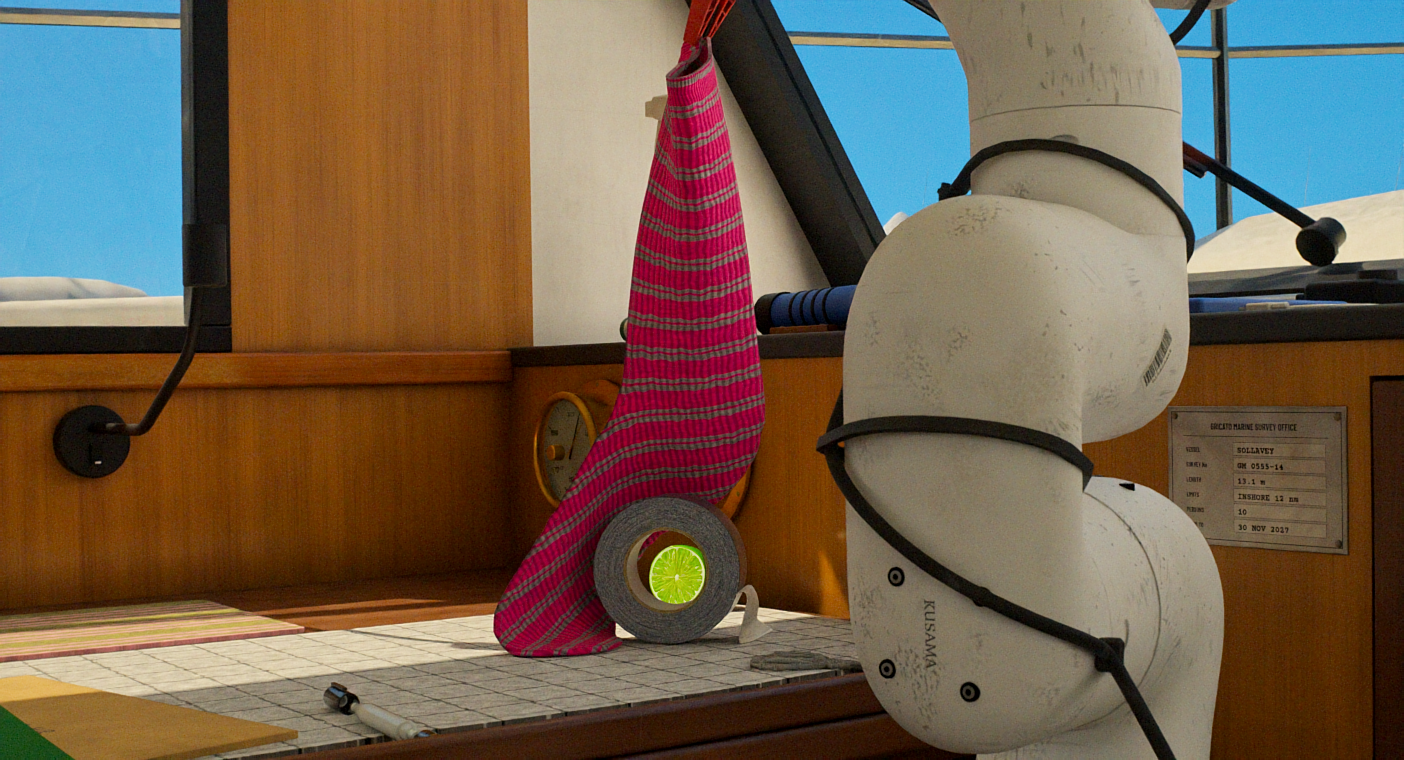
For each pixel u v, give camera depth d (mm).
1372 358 973
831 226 1949
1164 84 671
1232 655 1054
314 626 1338
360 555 1671
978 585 599
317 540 1645
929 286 610
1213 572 693
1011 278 597
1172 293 665
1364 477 978
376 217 1683
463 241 1738
